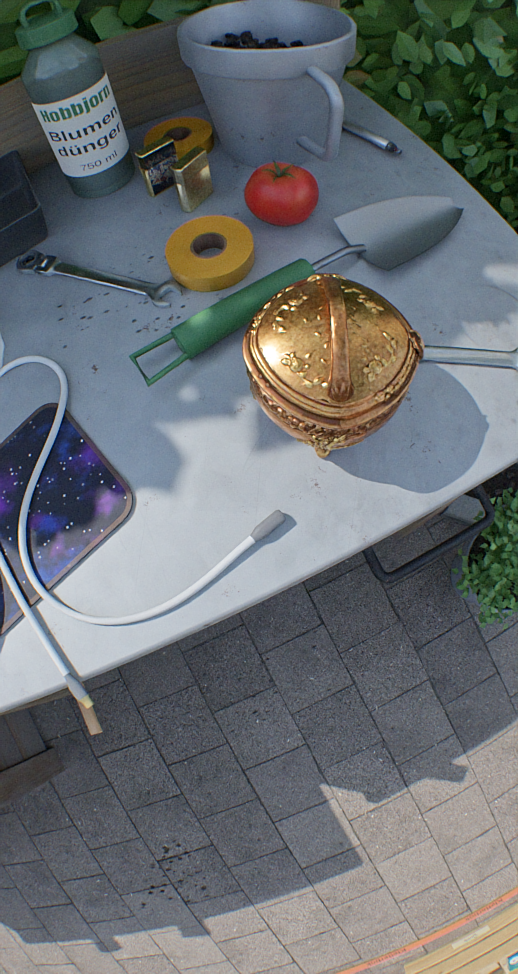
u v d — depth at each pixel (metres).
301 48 0.279
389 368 0.278
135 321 0.398
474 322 0.379
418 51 0.597
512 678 1.064
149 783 1.055
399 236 0.404
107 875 0.981
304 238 0.411
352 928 0.901
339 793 1.023
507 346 0.372
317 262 0.381
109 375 0.386
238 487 0.355
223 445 0.364
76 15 0.398
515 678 1.063
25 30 0.242
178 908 0.947
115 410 0.377
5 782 0.813
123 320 0.399
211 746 1.076
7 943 0.893
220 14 0.328
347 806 1.013
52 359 0.394
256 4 0.325
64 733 1.098
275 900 0.945
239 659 1.129
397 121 0.458
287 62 0.291
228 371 0.379
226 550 0.344
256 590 0.336
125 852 1.002
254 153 0.417
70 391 0.385
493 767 1.005
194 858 0.993
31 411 0.383
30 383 0.390
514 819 0.954
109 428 0.374
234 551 0.337
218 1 0.450
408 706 1.071
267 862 0.981
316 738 1.067
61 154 0.381
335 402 0.276
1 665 0.331
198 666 1.130
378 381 0.277
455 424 0.357
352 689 1.093
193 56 0.304
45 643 0.326
